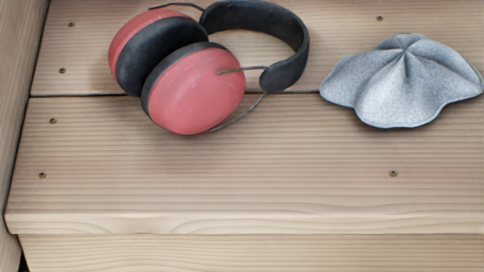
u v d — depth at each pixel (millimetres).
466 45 991
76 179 929
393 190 890
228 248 955
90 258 983
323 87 958
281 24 1001
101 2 1077
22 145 960
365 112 921
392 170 902
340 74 951
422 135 926
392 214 875
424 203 878
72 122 973
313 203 889
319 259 960
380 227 888
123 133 959
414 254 944
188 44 947
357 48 1001
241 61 1004
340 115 949
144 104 912
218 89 898
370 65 940
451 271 961
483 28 1004
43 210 910
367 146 923
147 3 1069
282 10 993
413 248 937
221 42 1023
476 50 986
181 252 965
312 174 909
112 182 923
